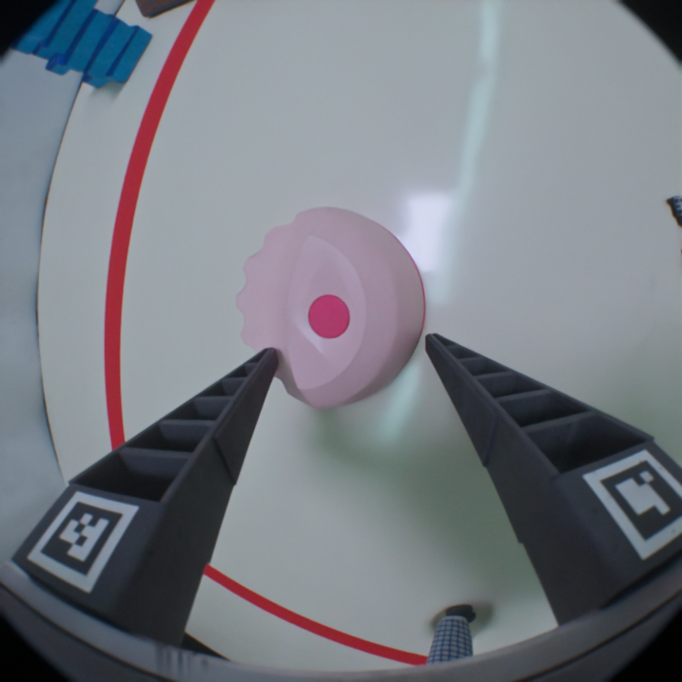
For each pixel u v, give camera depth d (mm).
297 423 175
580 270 114
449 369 91
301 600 208
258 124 155
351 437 165
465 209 129
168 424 67
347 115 138
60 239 254
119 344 225
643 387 107
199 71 163
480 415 67
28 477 307
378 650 194
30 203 249
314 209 112
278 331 126
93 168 217
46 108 200
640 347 106
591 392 119
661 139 80
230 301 177
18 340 282
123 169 200
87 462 304
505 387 77
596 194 104
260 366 104
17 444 294
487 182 123
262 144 156
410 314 98
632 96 80
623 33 67
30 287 286
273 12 137
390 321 91
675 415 100
